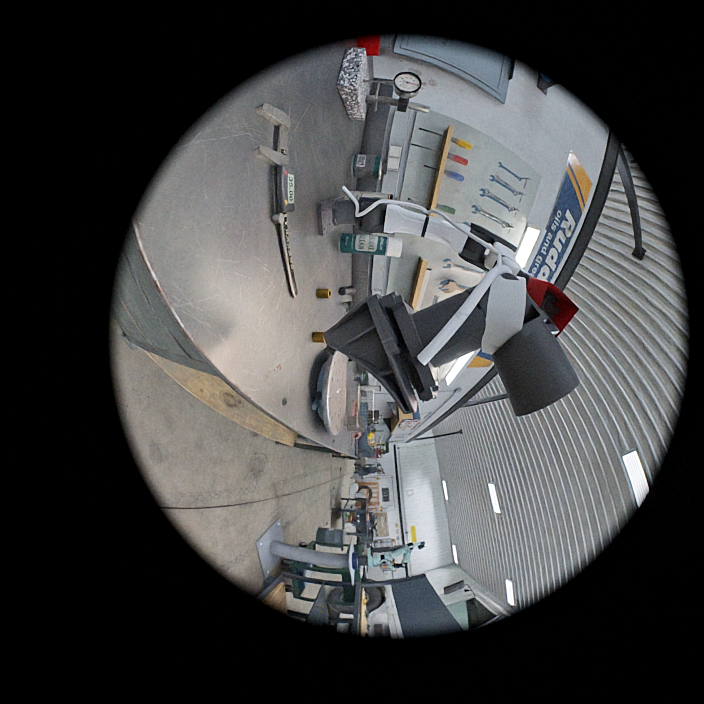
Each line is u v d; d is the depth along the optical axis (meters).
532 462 2.436
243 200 0.060
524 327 0.089
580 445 1.370
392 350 0.111
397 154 0.351
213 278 0.057
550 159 0.253
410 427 3.348
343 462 4.079
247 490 0.447
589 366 1.633
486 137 0.272
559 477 1.496
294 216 0.148
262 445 0.799
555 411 2.290
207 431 0.335
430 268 0.715
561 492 1.247
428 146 0.338
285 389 0.181
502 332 0.097
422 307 0.933
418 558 3.161
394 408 1.920
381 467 7.288
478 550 2.262
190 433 0.224
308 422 0.252
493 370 1.678
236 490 0.358
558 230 0.546
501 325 0.097
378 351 0.133
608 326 1.235
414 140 0.319
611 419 0.888
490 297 0.103
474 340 0.111
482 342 0.110
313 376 0.301
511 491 2.638
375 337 0.133
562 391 0.053
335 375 0.358
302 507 1.050
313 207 0.192
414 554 3.367
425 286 0.787
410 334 0.111
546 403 0.058
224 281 0.069
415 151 0.356
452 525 4.475
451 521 4.675
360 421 0.778
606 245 0.985
